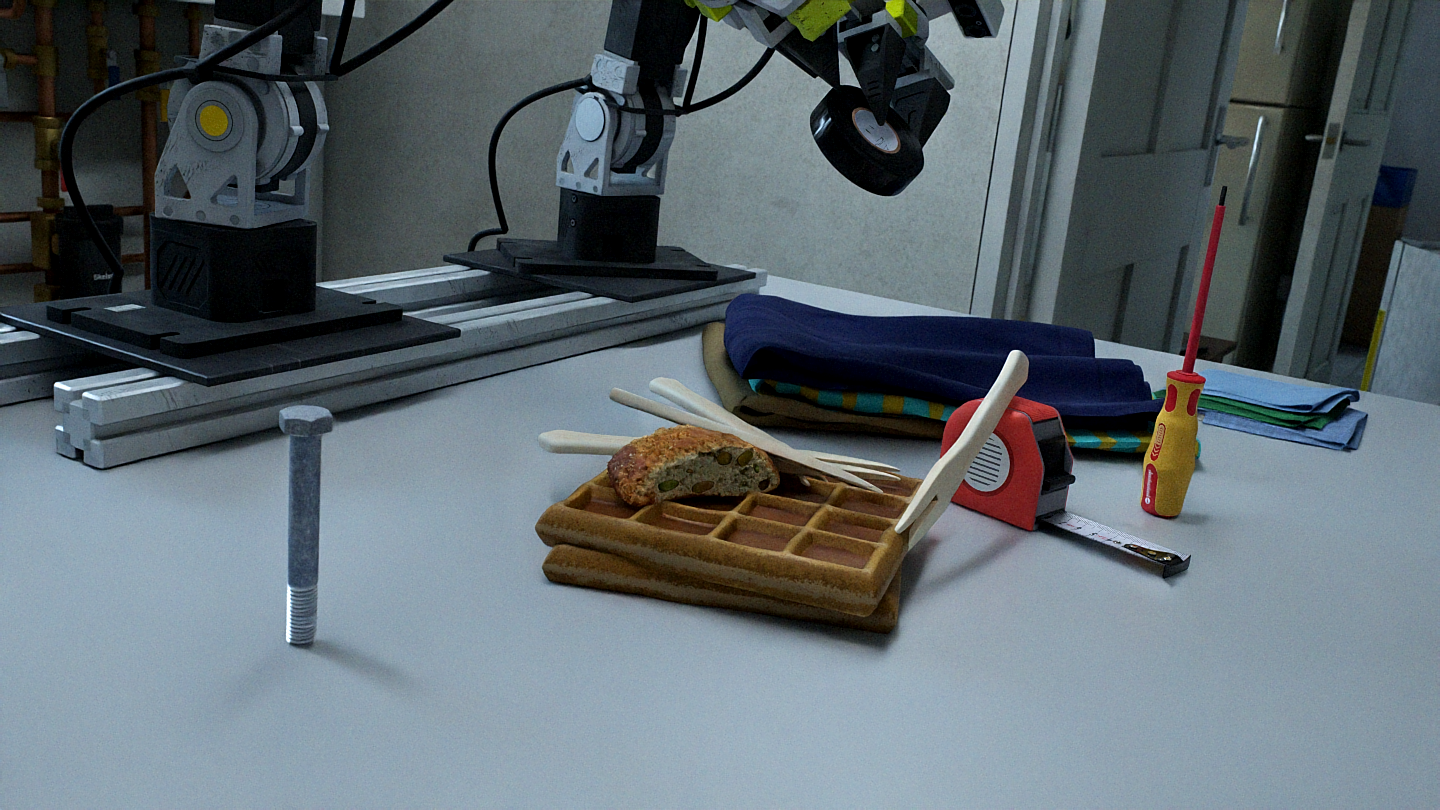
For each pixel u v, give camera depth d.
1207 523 0.804
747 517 0.639
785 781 0.474
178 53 2.140
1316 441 1.011
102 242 0.899
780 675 0.553
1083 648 0.610
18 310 0.832
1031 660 0.592
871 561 0.599
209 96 0.789
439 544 0.654
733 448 0.665
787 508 0.670
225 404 0.774
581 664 0.545
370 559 0.628
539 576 0.628
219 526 0.649
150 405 0.722
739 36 1.925
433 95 2.262
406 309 1.078
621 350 1.089
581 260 1.163
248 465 0.736
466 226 2.273
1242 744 0.536
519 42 2.143
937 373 0.965
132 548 0.614
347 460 0.760
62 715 0.471
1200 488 0.873
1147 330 2.463
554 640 0.564
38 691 0.485
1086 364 0.977
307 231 0.850
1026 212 1.790
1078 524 0.759
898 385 0.906
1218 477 0.902
